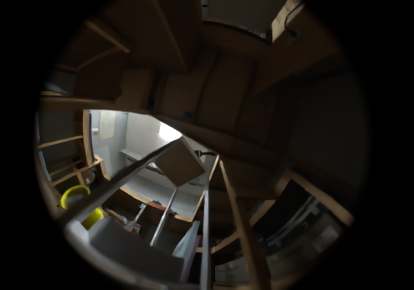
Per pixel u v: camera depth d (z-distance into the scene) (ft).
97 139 4.003
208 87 2.468
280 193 1.153
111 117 4.941
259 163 2.922
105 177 3.344
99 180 3.610
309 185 0.670
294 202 1.416
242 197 1.119
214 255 2.451
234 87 2.428
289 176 1.107
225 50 2.058
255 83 2.043
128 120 6.942
